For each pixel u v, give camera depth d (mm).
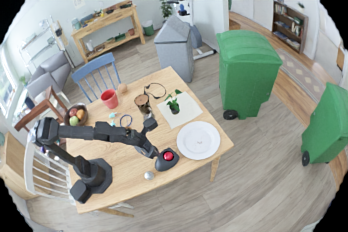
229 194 1256
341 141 648
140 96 869
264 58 1100
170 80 1125
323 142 864
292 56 2286
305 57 2248
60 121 1553
